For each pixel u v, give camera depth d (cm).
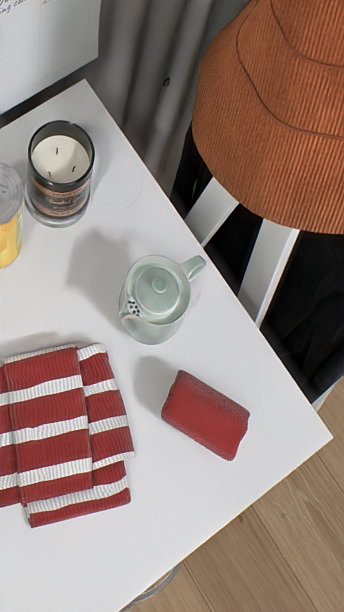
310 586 181.9
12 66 94.8
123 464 80.3
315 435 82.9
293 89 59.6
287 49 58.1
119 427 81.8
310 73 57.5
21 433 81.1
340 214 62.5
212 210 93.6
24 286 90.5
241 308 89.0
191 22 117.4
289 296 97.5
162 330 81.2
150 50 116.6
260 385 85.3
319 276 90.2
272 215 65.2
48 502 79.1
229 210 90.6
